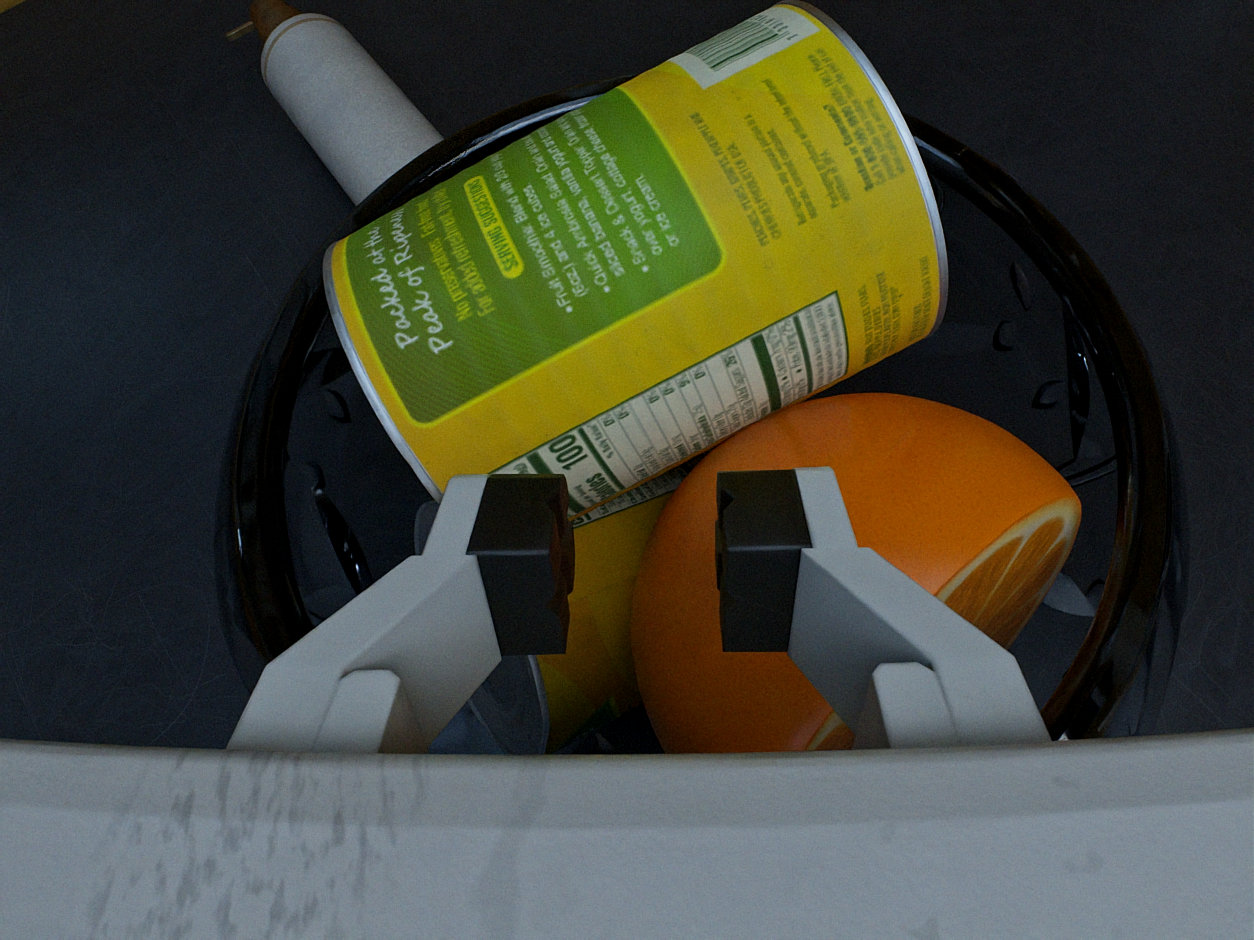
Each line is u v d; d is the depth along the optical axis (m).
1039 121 0.393
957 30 0.423
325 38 0.362
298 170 0.400
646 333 0.125
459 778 0.051
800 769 0.051
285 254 0.378
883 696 0.064
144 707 0.292
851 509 0.117
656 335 0.125
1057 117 0.394
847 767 0.051
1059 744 0.052
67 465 0.337
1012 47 0.417
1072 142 0.387
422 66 0.428
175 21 0.462
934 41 0.420
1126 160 0.381
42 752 0.053
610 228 0.122
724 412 0.140
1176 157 0.381
